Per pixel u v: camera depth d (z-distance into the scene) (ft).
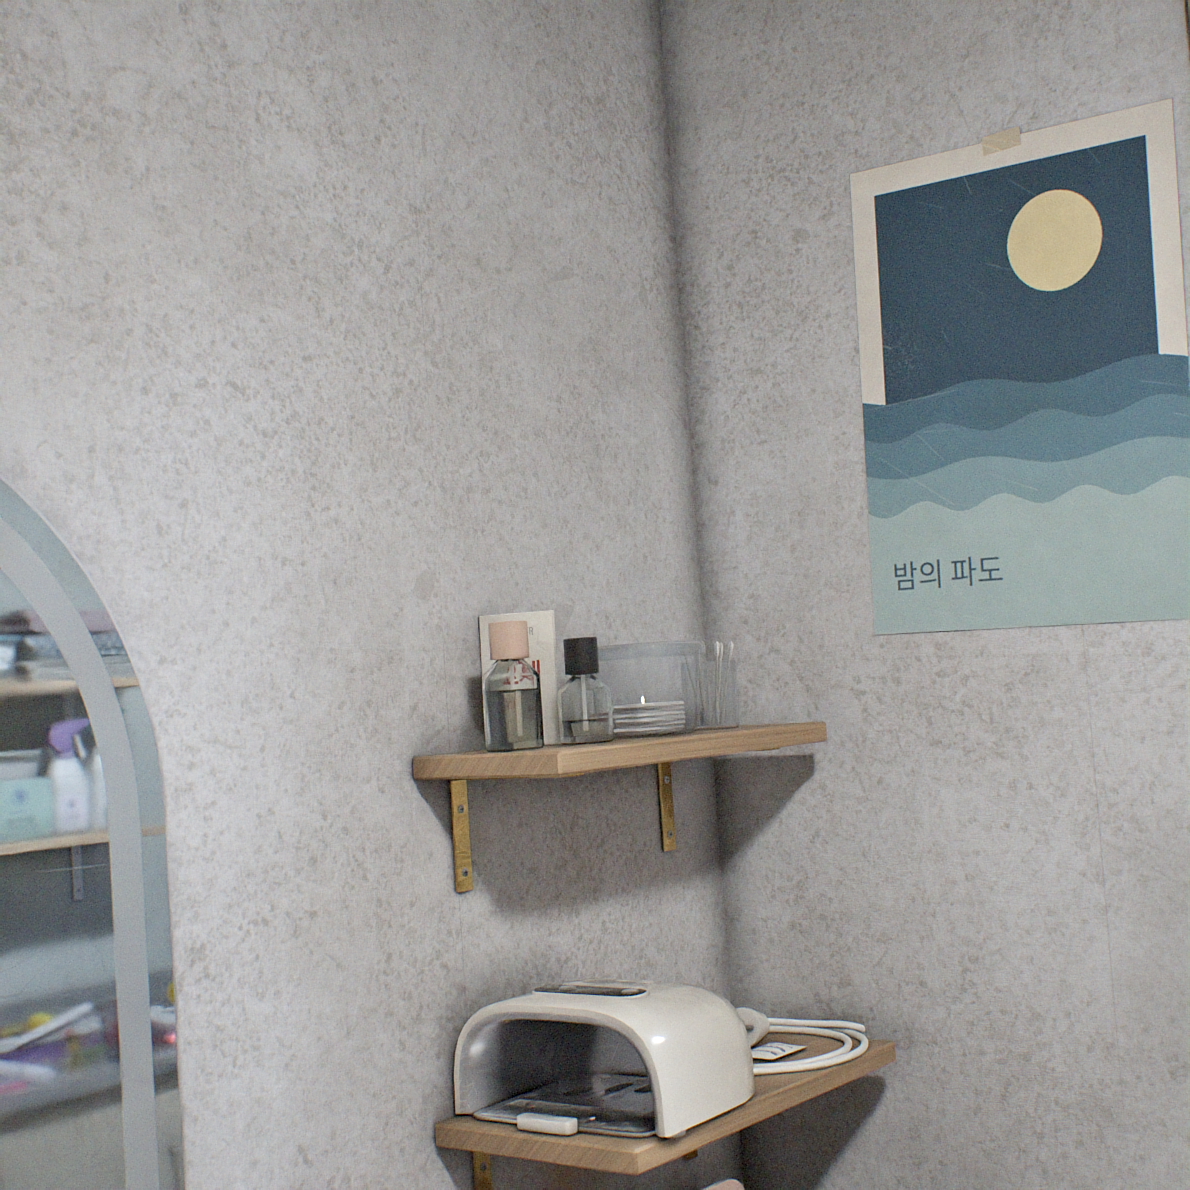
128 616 3.807
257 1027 3.986
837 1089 5.241
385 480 4.474
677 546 5.473
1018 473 4.894
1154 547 4.656
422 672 4.517
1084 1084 4.769
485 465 4.786
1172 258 4.631
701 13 5.567
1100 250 4.752
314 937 4.146
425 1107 4.384
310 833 4.165
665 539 5.425
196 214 4.060
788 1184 5.344
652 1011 4.228
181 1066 3.811
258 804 4.047
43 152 3.742
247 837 4.013
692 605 5.509
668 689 5.366
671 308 5.566
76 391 3.754
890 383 5.142
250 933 3.995
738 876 5.462
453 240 4.766
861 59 5.211
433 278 4.688
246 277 4.164
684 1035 4.215
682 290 5.606
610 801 5.089
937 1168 5.038
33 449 3.656
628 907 5.111
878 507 5.164
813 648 5.301
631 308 5.394
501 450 4.845
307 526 4.247
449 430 4.683
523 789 4.789
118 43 3.927
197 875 3.891
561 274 5.131
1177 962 4.615
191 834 3.888
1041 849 4.849
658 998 4.320
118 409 3.836
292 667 4.168
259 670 4.086
